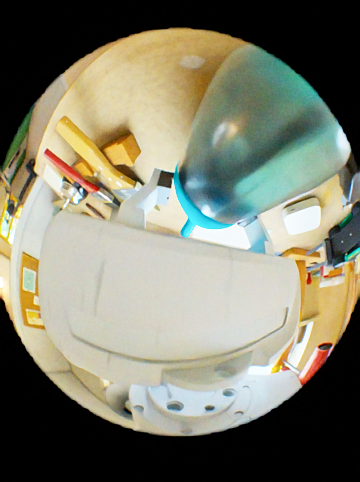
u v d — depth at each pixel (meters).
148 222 0.281
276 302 0.051
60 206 0.473
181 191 0.068
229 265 0.051
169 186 0.069
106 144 0.093
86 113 0.055
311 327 0.218
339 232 0.055
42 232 0.427
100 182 0.171
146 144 0.098
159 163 0.119
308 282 0.249
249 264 0.054
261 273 0.055
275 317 0.050
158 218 0.247
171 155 0.107
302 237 0.144
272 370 0.258
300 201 0.090
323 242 0.100
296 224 0.110
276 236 0.177
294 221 0.107
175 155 0.106
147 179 0.147
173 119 0.071
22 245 0.229
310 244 0.149
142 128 0.082
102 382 0.282
